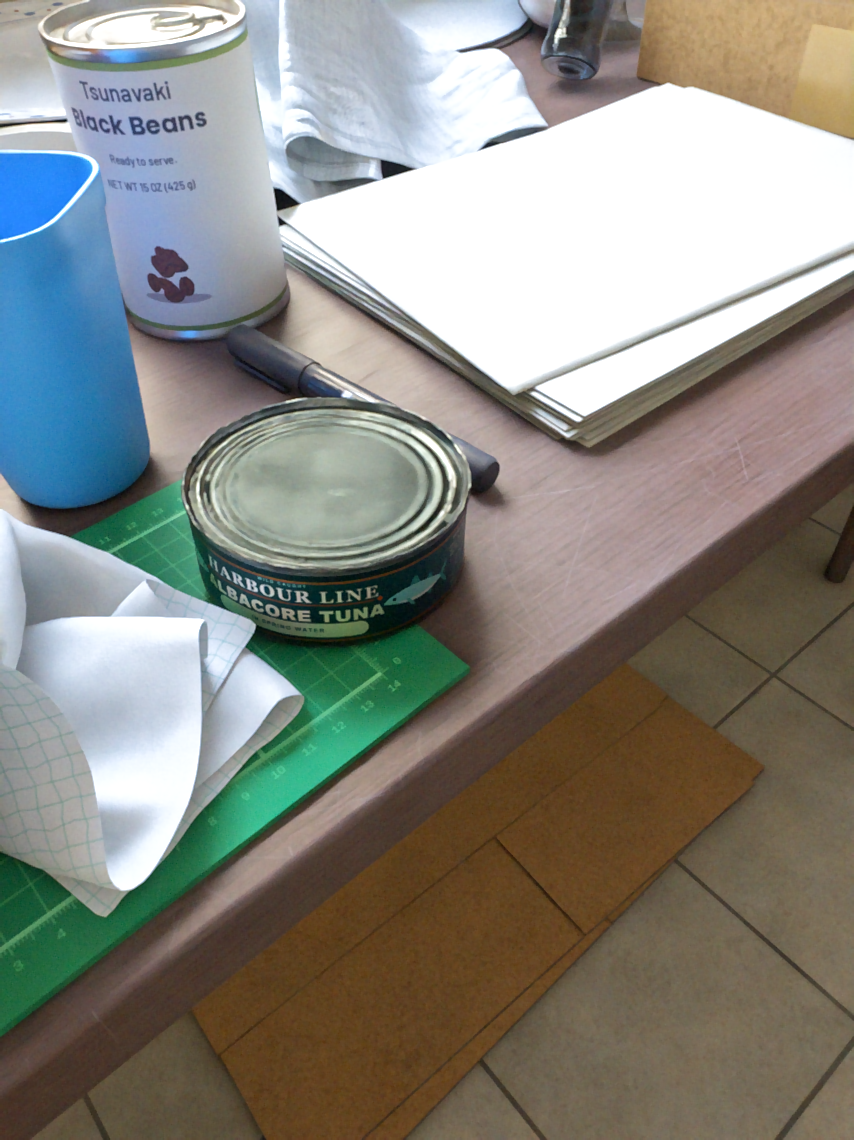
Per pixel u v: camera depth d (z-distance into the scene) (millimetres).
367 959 914
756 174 450
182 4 352
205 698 233
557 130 504
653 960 919
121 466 298
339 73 479
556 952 912
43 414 268
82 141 333
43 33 313
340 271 399
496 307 367
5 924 200
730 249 395
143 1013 200
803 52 510
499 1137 814
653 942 931
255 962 916
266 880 208
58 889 205
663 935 936
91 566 238
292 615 240
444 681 244
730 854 997
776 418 327
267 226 369
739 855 996
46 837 197
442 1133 818
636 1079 843
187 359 371
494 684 246
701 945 928
